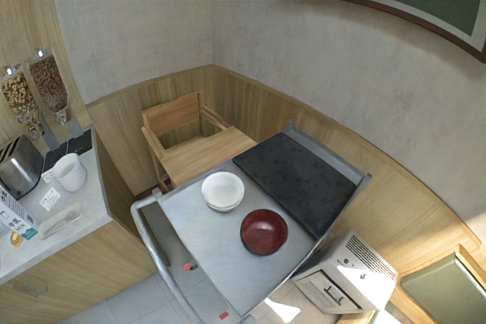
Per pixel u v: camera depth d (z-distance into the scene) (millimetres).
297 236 457
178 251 1180
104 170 707
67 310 542
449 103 284
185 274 1064
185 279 1039
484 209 222
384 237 663
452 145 314
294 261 406
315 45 586
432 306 369
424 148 410
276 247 390
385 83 448
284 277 377
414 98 383
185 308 289
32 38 350
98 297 694
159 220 1344
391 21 321
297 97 788
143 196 1463
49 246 341
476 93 190
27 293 304
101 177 599
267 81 884
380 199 633
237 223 483
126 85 875
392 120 482
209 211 506
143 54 832
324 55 581
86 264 517
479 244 228
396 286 625
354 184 562
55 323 498
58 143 649
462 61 194
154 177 1442
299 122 847
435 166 388
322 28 523
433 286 377
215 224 478
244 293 350
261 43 784
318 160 652
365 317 569
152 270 925
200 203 523
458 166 308
